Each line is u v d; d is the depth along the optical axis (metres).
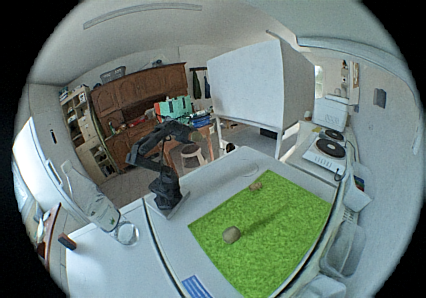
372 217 0.098
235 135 2.360
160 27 1.025
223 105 1.790
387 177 0.087
